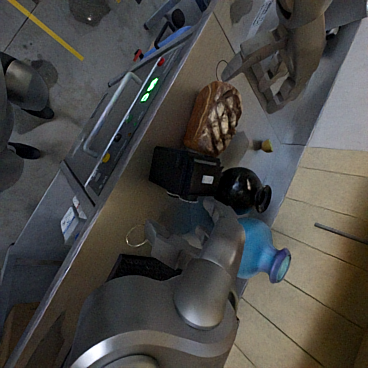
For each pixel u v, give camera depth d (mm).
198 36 390
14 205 942
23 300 906
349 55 757
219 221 210
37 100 435
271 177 744
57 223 984
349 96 688
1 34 780
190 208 503
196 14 1150
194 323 102
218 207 267
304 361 484
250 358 559
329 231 563
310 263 560
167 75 427
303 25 198
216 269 143
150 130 369
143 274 436
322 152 671
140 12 1110
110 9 1009
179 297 114
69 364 84
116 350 82
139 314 96
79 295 354
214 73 443
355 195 558
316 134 710
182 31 828
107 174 406
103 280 381
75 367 81
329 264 531
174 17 1038
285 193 682
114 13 1025
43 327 325
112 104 517
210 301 113
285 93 295
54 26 880
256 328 580
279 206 676
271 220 673
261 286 620
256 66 513
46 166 990
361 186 558
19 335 767
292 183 695
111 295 105
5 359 676
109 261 379
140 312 97
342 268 510
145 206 405
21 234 894
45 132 953
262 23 505
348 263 518
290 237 626
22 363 316
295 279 568
